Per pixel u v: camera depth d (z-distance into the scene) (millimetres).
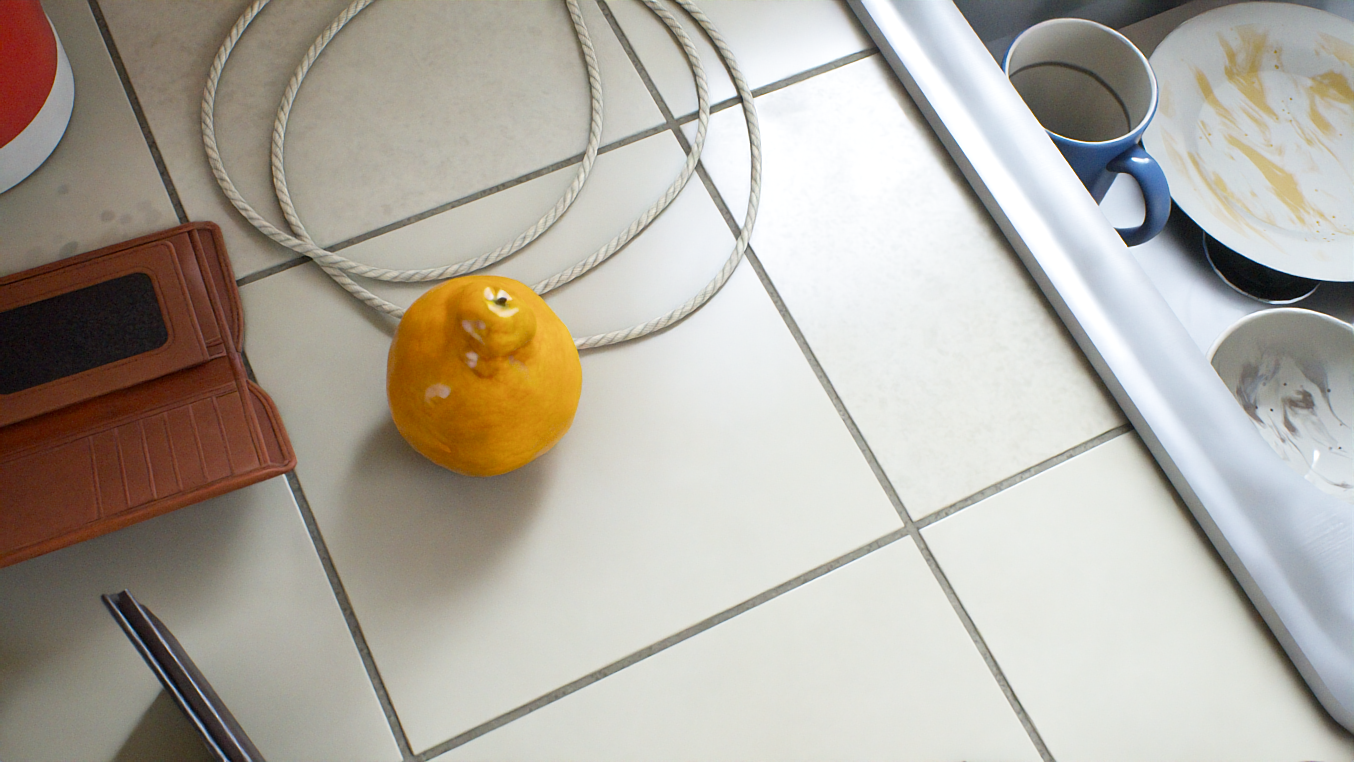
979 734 525
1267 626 551
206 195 597
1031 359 594
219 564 530
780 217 615
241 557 532
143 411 546
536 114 628
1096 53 772
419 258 592
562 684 521
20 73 559
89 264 571
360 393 564
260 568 530
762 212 615
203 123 608
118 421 543
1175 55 857
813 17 663
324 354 570
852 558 551
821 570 548
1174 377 590
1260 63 871
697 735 517
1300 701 540
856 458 569
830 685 528
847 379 583
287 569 531
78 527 496
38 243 581
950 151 631
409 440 524
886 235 615
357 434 556
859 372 585
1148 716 533
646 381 576
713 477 560
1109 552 560
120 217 589
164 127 610
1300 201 832
